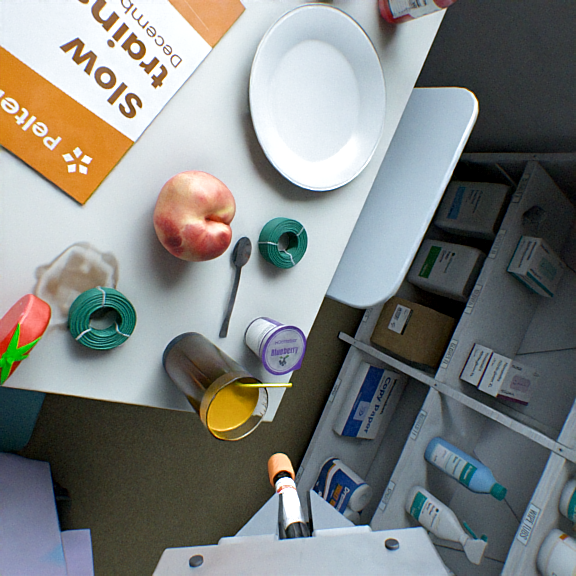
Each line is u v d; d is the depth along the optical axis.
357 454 1.822
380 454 1.897
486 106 1.291
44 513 0.653
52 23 0.378
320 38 0.521
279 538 0.228
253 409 0.460
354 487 1.570
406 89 0.628
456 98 0.636
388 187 0.672
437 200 0.613
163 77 0.438
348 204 0.625
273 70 0.499
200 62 0.454
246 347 0.590
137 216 0.464
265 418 0.645
